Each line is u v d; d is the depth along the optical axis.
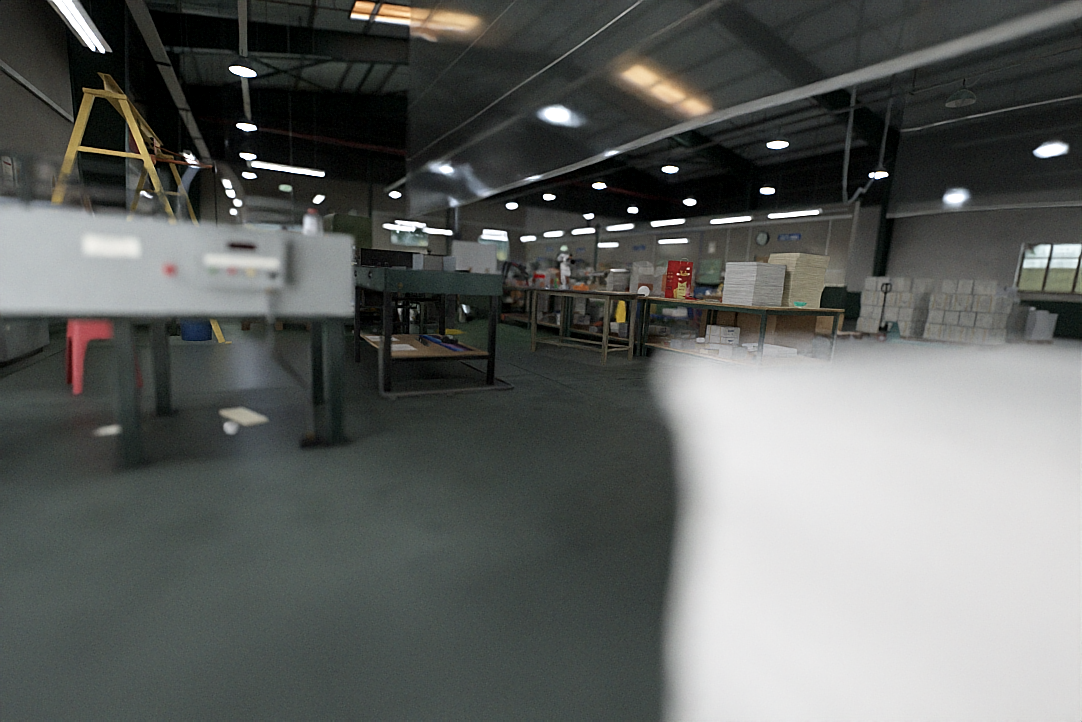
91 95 4.642
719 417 0.497
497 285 3.947
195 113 17.183
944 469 0.333
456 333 7.521
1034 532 0.295
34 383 3.375
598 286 13.615
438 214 21.875
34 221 1.811
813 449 0.412
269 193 18.577
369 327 7.820
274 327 7.154
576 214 25.415
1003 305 9.286
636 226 17.136
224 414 2.904
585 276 19.044
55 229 1.842
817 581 0.434
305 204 18.914
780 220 12.407
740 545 0.504
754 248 13.122
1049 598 0.298
